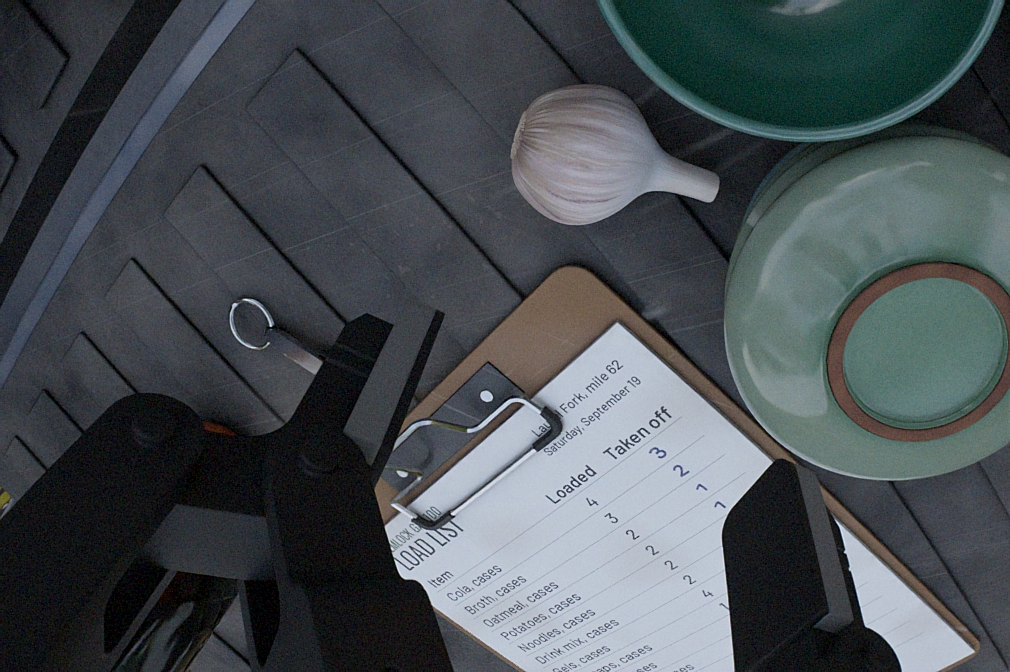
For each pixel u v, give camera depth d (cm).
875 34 21.0
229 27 30.6
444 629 44.1
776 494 12.7
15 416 48.4
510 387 33.7
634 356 31.1
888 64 20.2
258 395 39.3
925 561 32.5
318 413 9.7
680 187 26.3
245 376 39.1
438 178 30.8
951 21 18.2
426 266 32.5
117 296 38.8
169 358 39.8
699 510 33.8
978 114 23.5
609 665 40.8
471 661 45.5
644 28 21.0
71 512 6.5
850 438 22.8
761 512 12.9
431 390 36.0
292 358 35.6
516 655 42.5
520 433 34.5
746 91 21.6
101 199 37.1
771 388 23.2
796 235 20.9
